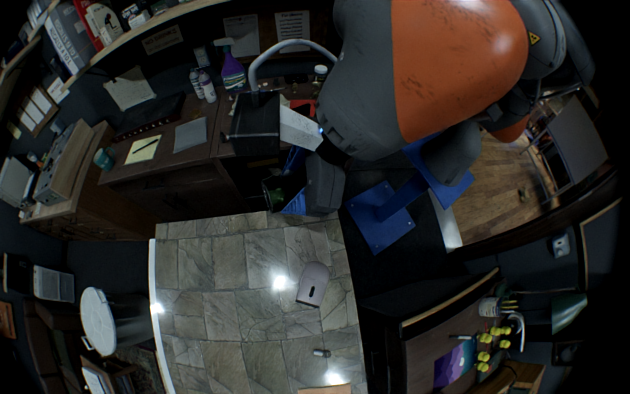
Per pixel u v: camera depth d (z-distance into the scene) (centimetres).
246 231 51.0
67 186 44.3
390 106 10.8
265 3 46.5
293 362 36.1
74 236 93.8
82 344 52.8
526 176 156.2
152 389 65.7
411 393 29.3
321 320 41.1
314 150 21.3
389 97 10.3
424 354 35.6
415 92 8.9
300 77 76.6
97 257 112.3
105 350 44.2
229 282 45.1
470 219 130.7
